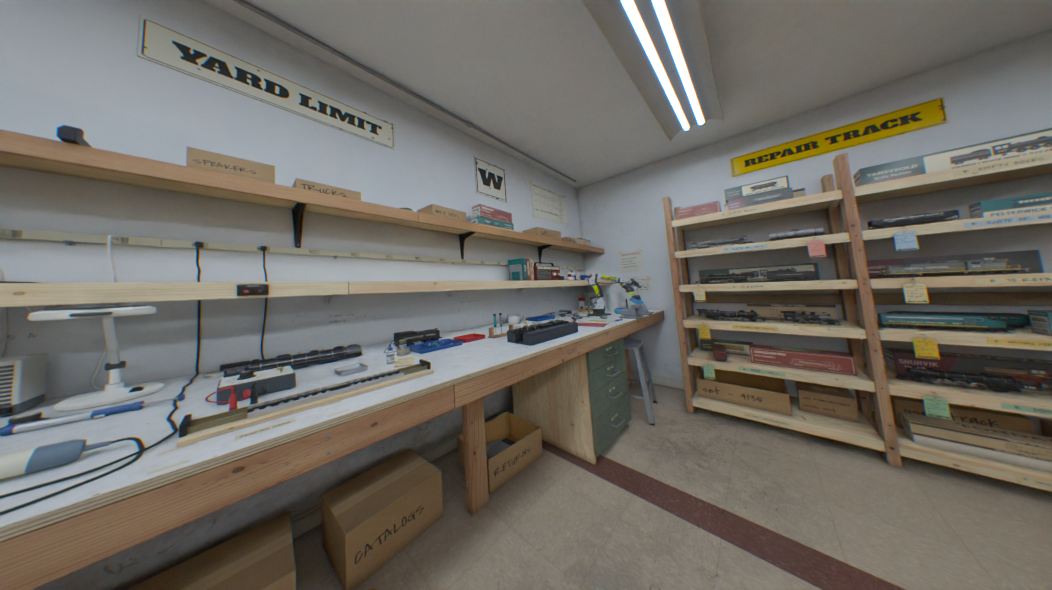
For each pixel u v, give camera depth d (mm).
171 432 475
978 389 1133
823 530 920
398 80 1339
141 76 831
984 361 1202
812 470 1208
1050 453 1010
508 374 859
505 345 1099
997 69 1278
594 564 837
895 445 1211
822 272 1662
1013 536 874
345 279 1185
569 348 1139
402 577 821
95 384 715
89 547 319
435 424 1426
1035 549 831
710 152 2071
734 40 1189
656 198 2342
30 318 456
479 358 906
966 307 1329
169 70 874
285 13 1003
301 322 1056
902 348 1457
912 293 1181
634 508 1041
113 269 735
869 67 1374
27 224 676
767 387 1792
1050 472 1012
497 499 1112
